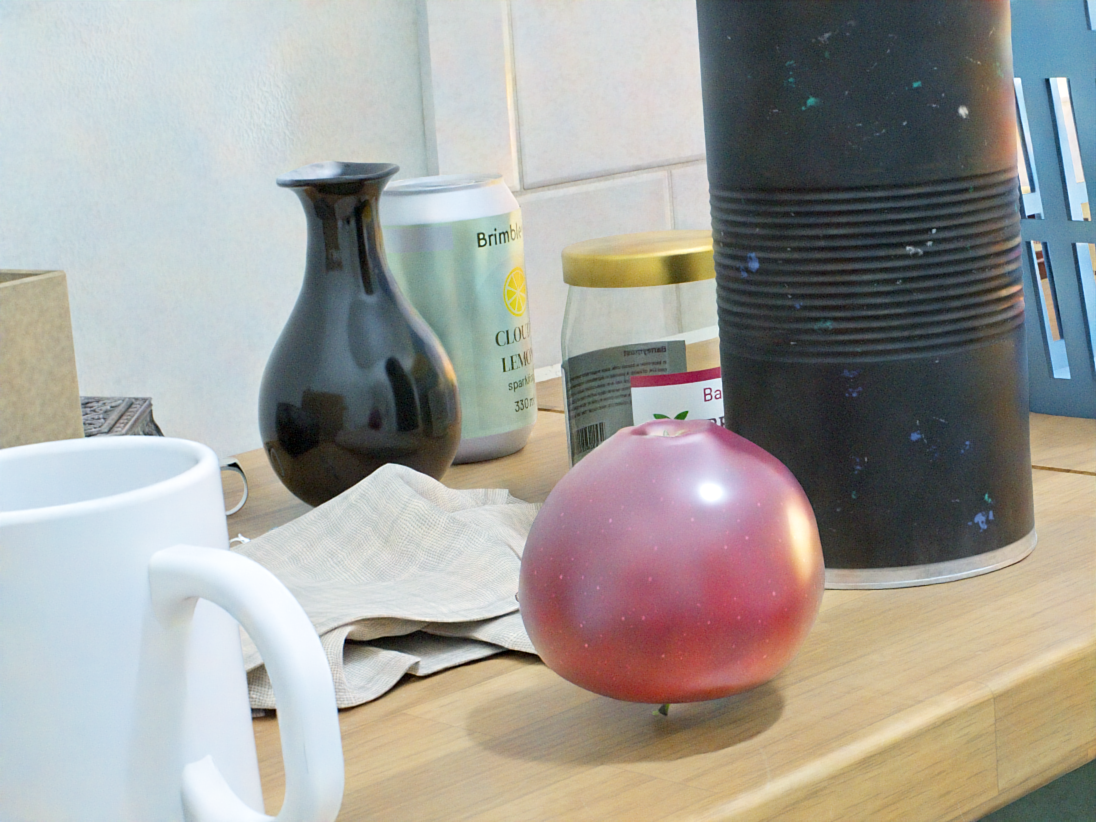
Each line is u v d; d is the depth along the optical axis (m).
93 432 0.790
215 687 0.525
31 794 0.501
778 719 0.635
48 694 0.497
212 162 0.997
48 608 0.493
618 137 1.173
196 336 1.001
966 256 0.739
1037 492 0.866
